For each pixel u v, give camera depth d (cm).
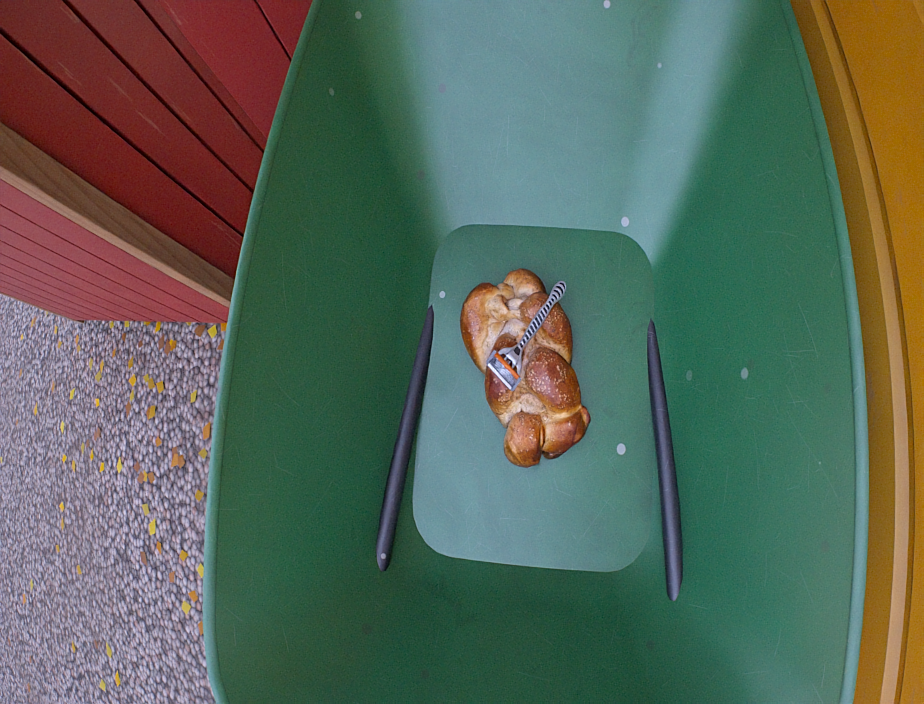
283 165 35.5
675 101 46.0
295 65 36.3
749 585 33.8
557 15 44.0
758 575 33.0
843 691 22.3
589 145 51.1
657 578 45.2
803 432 30.5
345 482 43.2
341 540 42.2
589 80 47.2
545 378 45.1
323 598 38.5
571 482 50.2
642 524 48.5
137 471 91.9
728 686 31.7
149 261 54.2
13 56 24.1
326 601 38.6
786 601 29.4
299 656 33.7
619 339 52.5
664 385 49.8
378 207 48.4
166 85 50.8
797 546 29.4
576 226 55.4
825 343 29.0
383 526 47.2
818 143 29.8
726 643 34.3
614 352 52.3
